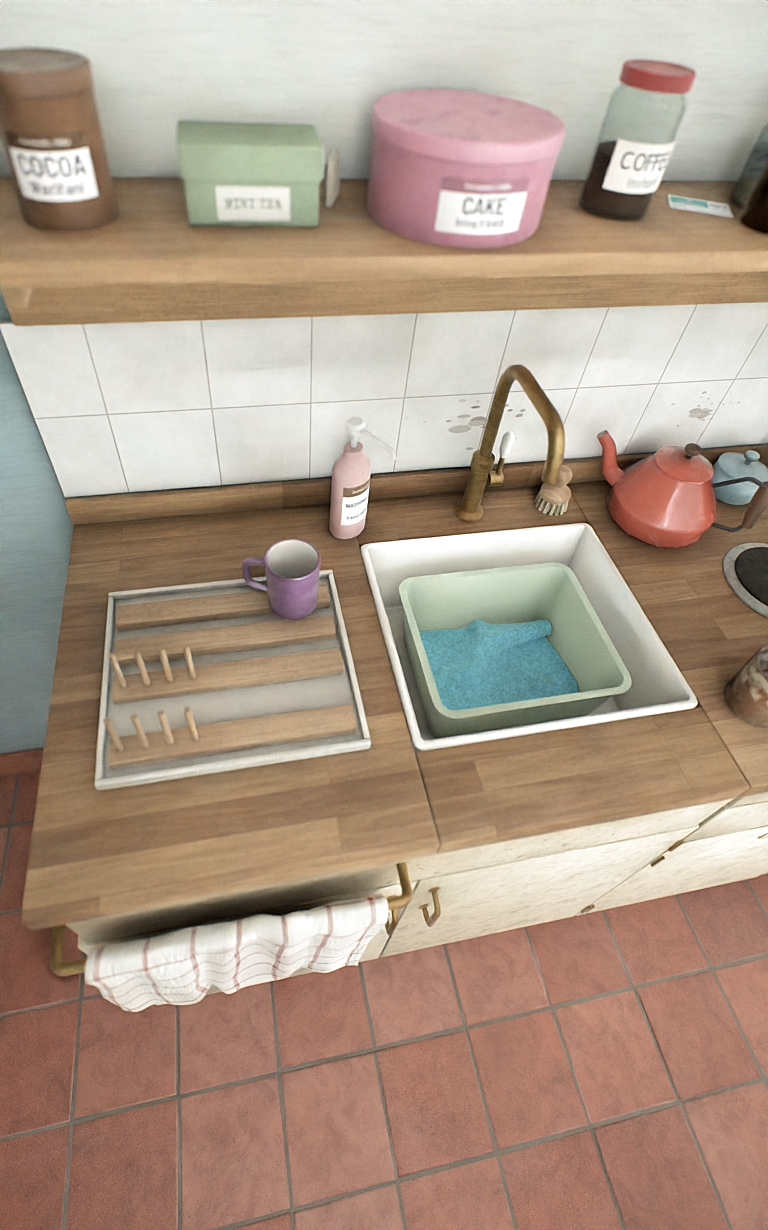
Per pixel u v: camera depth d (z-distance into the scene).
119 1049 1.300
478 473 1.026
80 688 0.835
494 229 0.614
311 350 0.886
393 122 0.579
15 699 1.408
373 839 0.732
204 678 0.832
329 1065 1.304
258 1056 1.306
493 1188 1.199
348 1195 1.181
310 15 0.622
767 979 1.459
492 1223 1.168
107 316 0.788
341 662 0.862
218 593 0.948
